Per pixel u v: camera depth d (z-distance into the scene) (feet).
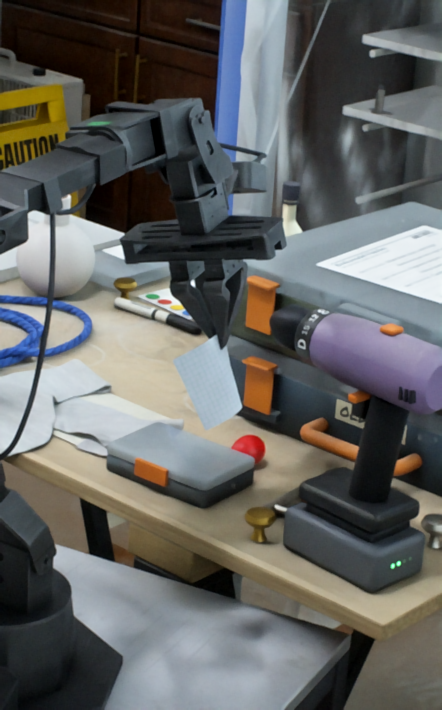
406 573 5.514
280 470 6.213
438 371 5.171
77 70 15.679
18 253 7.561
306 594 5.452
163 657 5.322
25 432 6.334
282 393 6.441
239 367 6.547
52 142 14.148
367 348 5.282
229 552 5.635
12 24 16.085
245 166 5.470
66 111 14.981
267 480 6.133
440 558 5.684
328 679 5.430
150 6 14.941
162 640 5.412
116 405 6.627
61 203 4.712
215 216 5.345
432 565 5.637
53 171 4.737
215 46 14.549
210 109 14.755
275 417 6.444
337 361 5.350
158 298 7.707
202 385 5.454
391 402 5.283
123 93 15.345
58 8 15.646
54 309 7.531
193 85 14.827
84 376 6.801
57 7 15.651
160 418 6.543
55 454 6.217
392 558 5.437
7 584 4.984
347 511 5.448
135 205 15.587
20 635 4.924
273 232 5.232
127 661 5.289
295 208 7.494
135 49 15.167
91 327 7.268
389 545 5.435
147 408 6.635
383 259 6.541
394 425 5.339
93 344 7.192
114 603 5.600
